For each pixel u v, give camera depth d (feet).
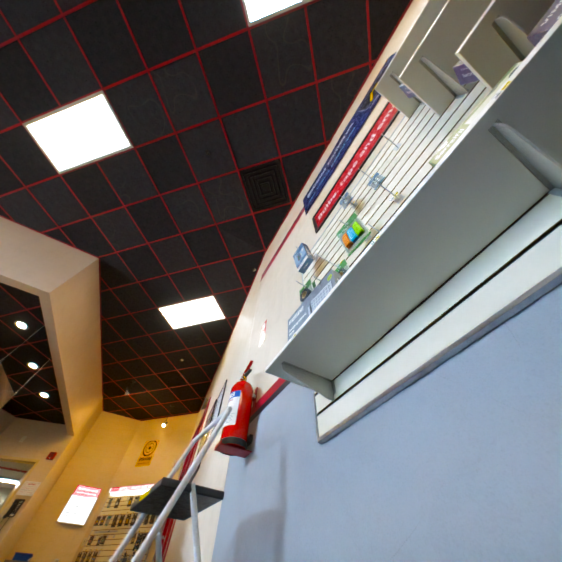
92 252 12.918
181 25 8.049
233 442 3.944
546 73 1.281
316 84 8.856
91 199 11.332
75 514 16.995
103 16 7.955
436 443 1.633
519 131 1.428
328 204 6.245
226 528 3.724
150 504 2.841
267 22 7.983
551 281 1.400
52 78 8.866
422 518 1.521
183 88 8.979
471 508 1.338
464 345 1.714
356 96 9.032
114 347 17.213
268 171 10.548
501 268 1.703
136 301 14.792
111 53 8.461
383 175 3.993
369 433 2.144
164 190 11.058
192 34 8.166
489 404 1.466
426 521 1.496
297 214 9.511
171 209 11.550
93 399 19.158
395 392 2.054
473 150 1.487
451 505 1.421
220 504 4.300
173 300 14.709
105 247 12.740
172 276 13.720
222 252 12.816
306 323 2.329
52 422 18.227
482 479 1.349
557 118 1.390
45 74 8.804
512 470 1.260
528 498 1.172
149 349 17.285
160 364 18.236
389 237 1.817
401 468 1.768
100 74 8.784
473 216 1.718
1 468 22.684
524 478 1.211
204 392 20.275
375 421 2.142
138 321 15.742
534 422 1.264
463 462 1.458
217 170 10.552
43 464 16.318
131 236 12.366
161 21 8.002
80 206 11.526
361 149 5.763
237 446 4.322
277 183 10.823
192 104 9.247
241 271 13.471
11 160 10.435
